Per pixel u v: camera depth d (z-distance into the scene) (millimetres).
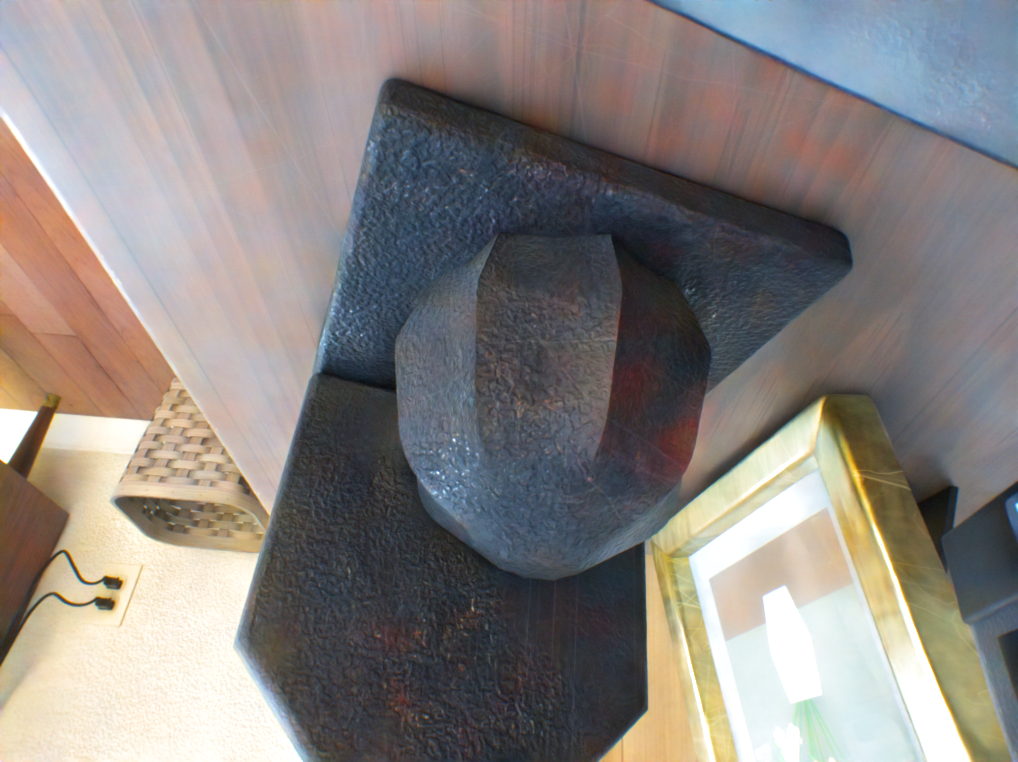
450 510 155
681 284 178
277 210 187
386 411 223
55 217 1104
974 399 228
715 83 147
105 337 1358
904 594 195
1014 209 167
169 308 226
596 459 141
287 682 179
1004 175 160
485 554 161
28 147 178
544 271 159
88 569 1452
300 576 192
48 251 1170
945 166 159
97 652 1369
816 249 168
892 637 197
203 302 222
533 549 149
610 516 150
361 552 200
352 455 213
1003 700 138
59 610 1410
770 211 169
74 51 155
